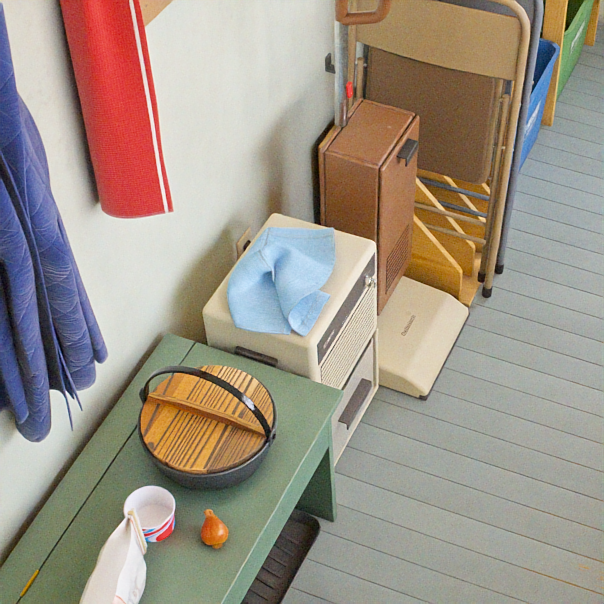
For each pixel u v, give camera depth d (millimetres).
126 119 1890
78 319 1872
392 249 2790
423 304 3073
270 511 2162
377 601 2568
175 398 2177
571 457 2847
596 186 3534
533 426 2909
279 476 2216
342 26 2398
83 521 2133
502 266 3247
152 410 2180
